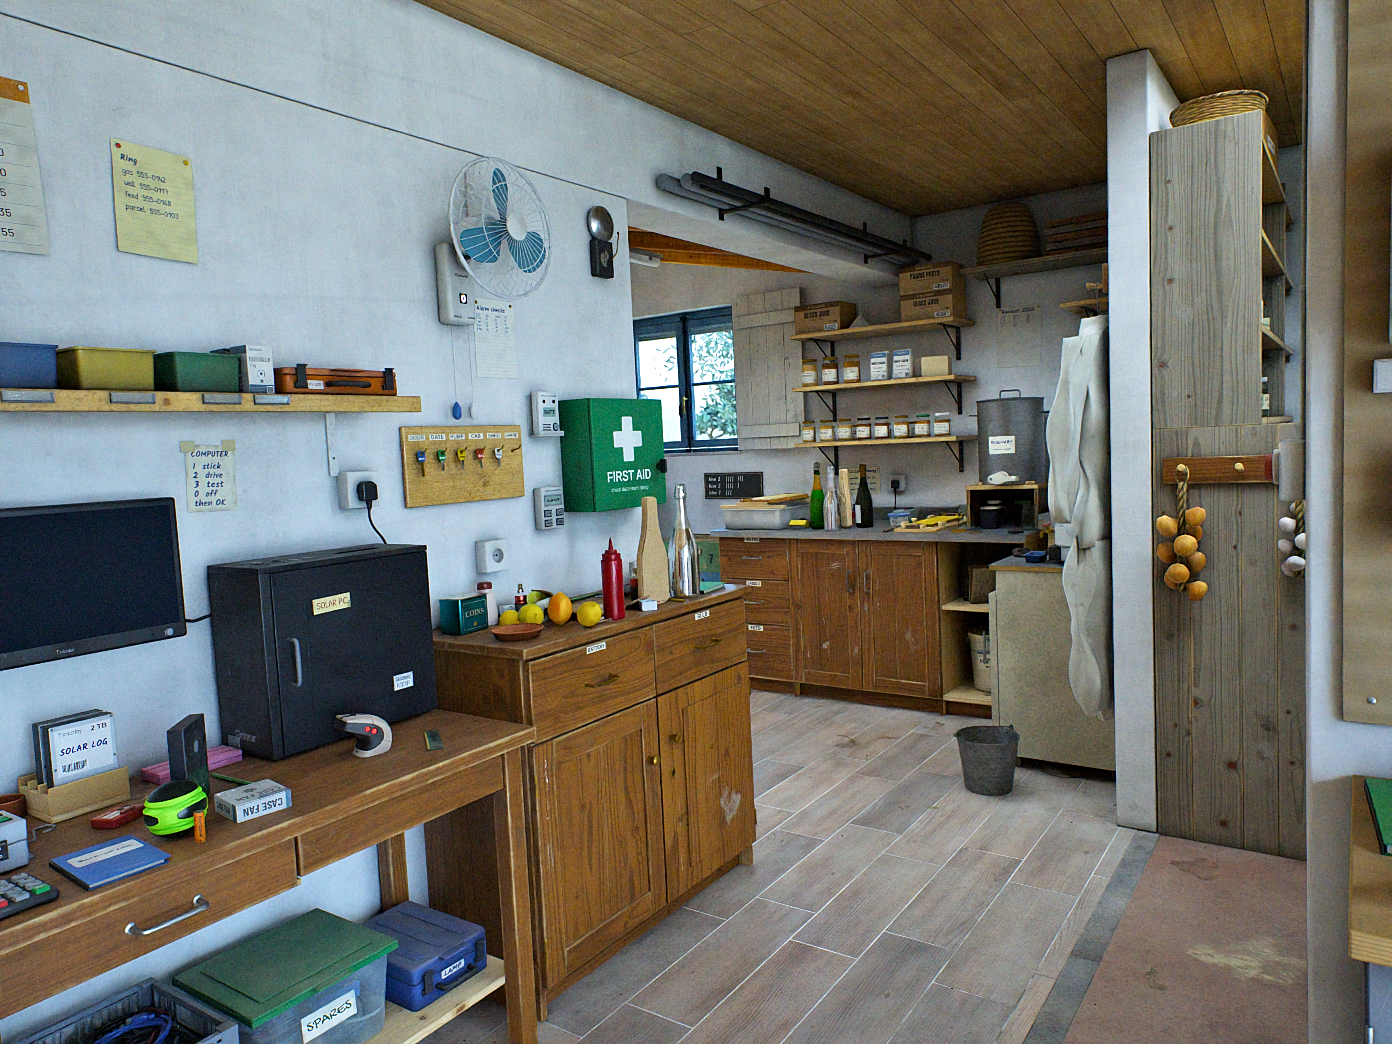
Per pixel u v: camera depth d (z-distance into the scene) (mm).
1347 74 1166
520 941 2033
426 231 2402
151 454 1861
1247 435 2833
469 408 2486
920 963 2389
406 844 2360
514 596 2656
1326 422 1218
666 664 2577
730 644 2839
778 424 5467
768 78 2979
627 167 3058
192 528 1926
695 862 2687
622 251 3038
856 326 4930
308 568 1914
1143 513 3012
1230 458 2846
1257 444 2821
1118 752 3121
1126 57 2926
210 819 1587
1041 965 2357
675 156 3271
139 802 1687
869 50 2803
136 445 1838
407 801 1802
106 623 1726
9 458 1669
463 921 2120
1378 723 1206
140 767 1848
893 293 5093
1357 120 1164
